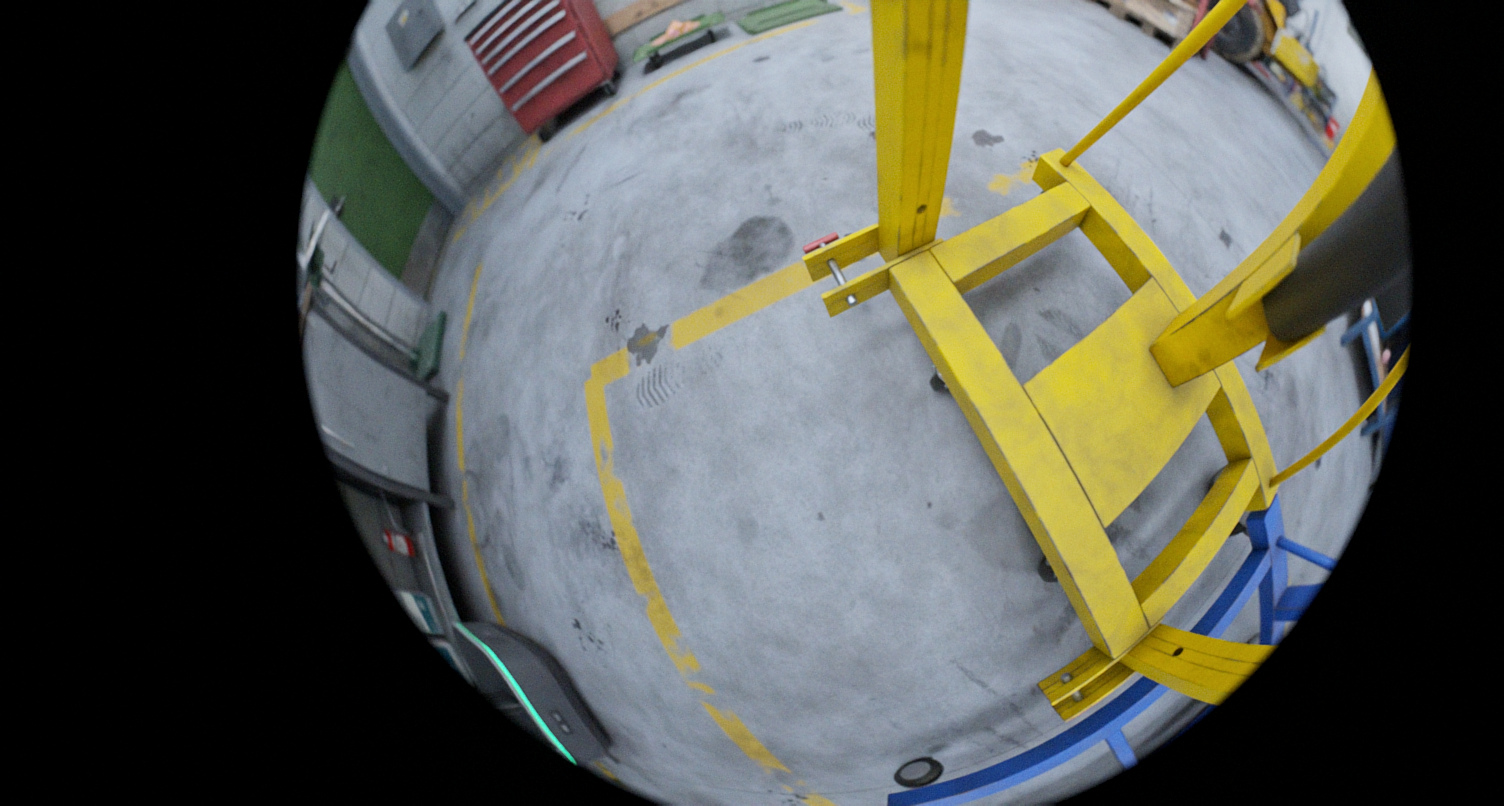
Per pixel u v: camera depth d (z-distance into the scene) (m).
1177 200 0.740
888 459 0.534
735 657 0.336
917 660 0.327
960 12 0.225
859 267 0.731
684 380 0.639
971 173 0.841
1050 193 0.539
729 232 0.822
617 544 0.454
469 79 0.947
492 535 0.394
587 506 0.494
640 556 0.445
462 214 1.353
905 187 0.387
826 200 0.838
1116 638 0.173
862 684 0.303
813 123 1.017
